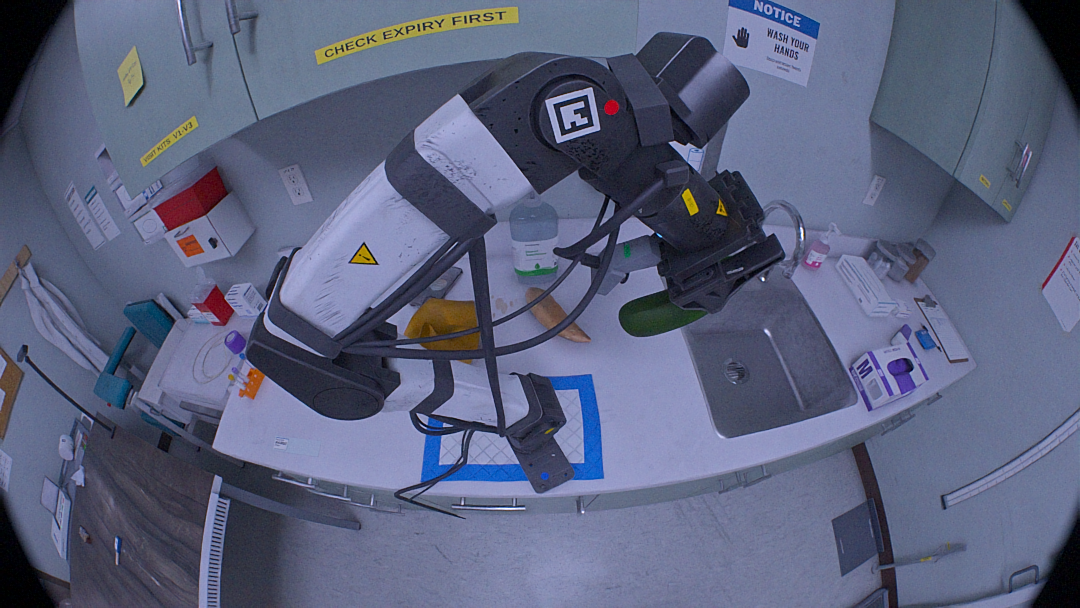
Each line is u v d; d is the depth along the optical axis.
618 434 0.517
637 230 0.783
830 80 0.428
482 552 1.053
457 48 0.237
